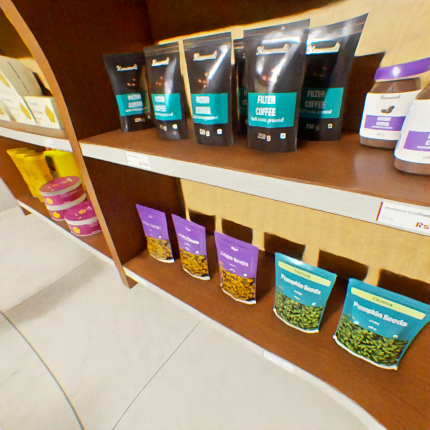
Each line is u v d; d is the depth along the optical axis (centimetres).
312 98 42.6
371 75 46.4
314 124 44.0
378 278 64.9
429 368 50.7
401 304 42.2
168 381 60.6
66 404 59.0
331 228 66.4
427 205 24.5
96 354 67.7
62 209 109.3
